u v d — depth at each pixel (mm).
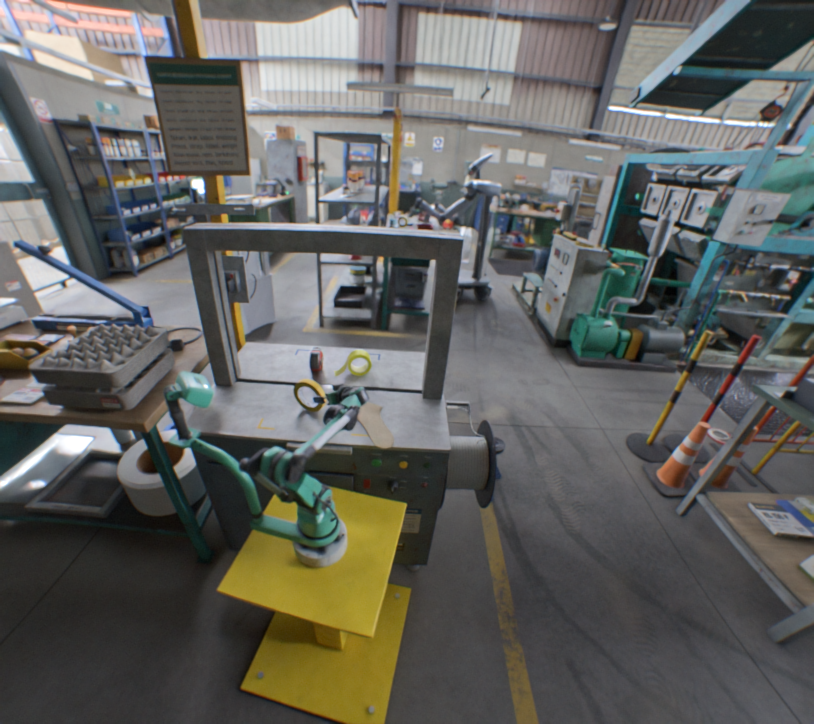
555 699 1142
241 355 1494
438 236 1024
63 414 1022
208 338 1198
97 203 4048
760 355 3459
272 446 1121
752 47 2148
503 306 4405
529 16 6863
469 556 1622
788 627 1287
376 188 2918
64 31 7100
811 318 3226
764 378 3322
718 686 1198
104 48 7124
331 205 8838
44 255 1332
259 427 1126
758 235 2656
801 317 3222
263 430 1116
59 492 1488
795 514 1618
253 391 1286
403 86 3689
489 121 7962
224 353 1228
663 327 3131
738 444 1549
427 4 6708
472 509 1857
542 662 1239
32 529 1531
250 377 1360
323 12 2665
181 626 1260
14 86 3385
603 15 6835
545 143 7961
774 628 1330
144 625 1249
